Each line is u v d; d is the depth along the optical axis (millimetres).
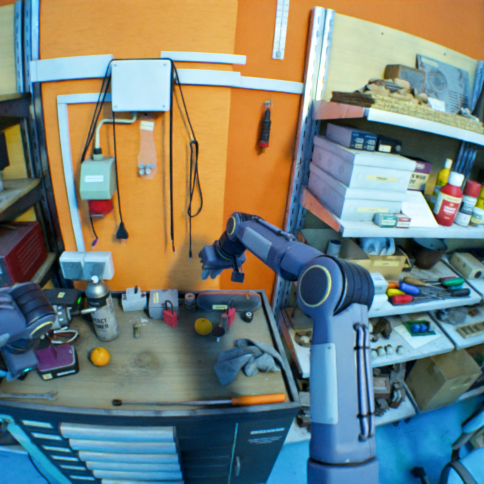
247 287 1364
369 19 871
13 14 667
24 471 1055
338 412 326
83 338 789
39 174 933
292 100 994
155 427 623
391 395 1397
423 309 1014
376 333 1240
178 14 639
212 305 930
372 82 776
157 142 797
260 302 969
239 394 691
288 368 751
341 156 811
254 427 678
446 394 1313
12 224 922
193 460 752
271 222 1220
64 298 785
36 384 625
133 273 991
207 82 723
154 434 612
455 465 689
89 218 872
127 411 594
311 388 365
